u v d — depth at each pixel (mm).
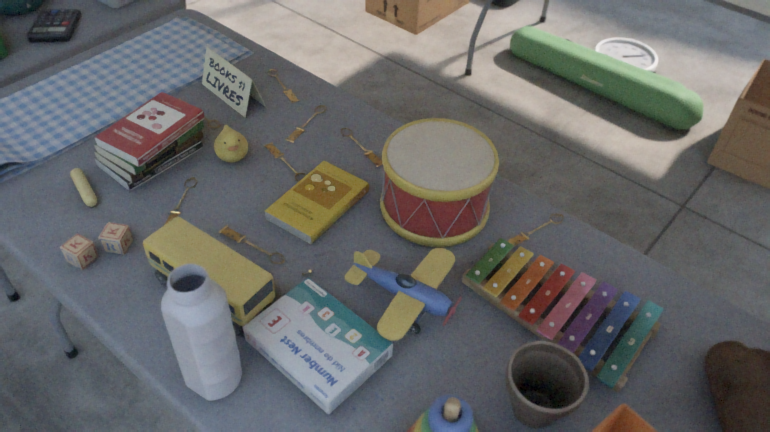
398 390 1048
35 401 1824
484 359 1091
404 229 1252
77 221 1272
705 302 1186
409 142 1249
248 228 1274
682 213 2402
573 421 1021
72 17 1782
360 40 3124
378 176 1385
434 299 1091
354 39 3128
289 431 996
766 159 2448
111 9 1847
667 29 3279
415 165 1206
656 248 2282
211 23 1775
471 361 1088
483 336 1122
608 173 2538
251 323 1072
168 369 1061
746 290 2168
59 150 1400
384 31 3185
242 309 1045
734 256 2268
